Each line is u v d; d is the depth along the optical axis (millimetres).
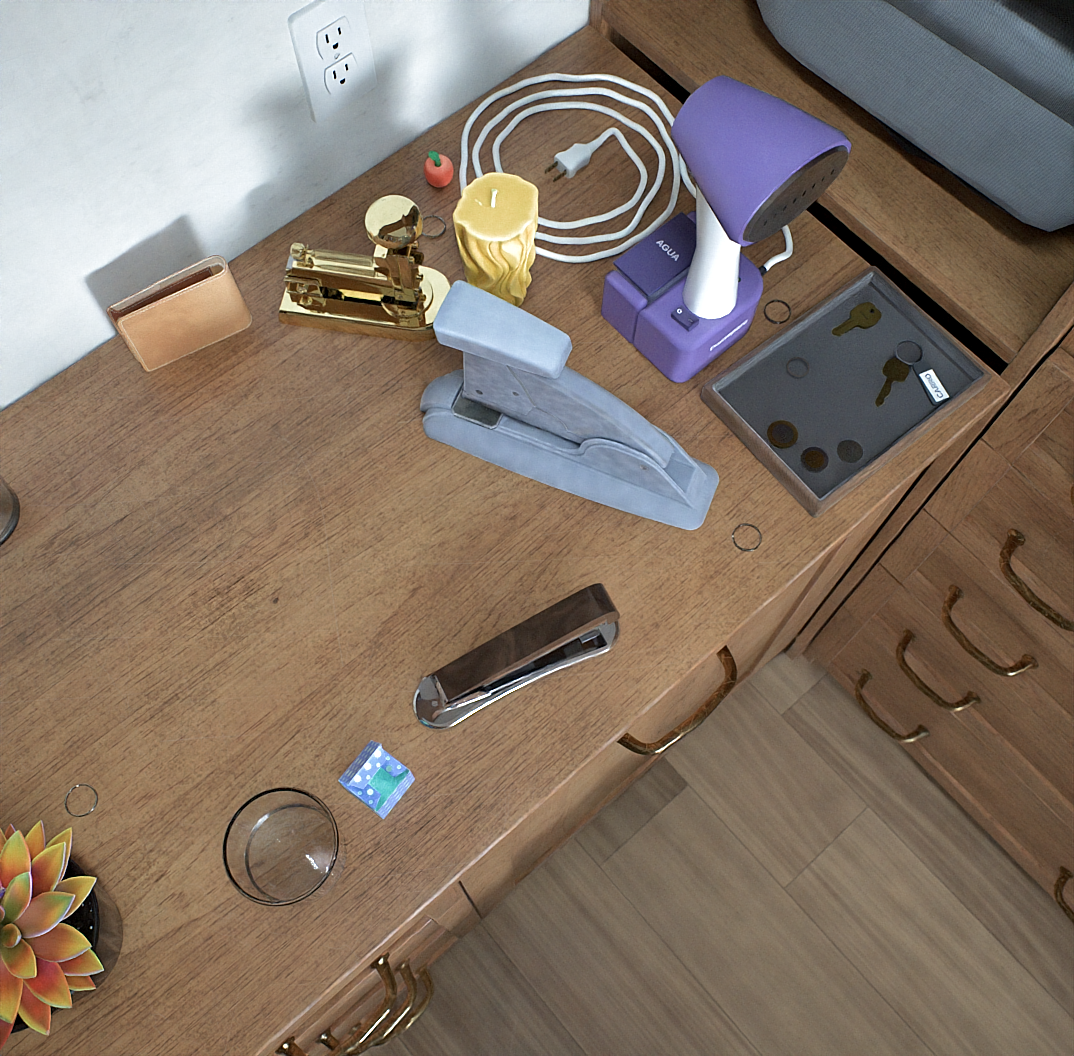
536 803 857
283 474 959
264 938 818
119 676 891
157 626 907
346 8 907
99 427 974
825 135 757
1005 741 1442
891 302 1020
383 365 1000
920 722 1613
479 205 911
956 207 1025
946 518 1213
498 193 915
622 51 1201
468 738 875
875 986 1648
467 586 922
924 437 979
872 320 1011
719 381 973
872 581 1438
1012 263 1003
